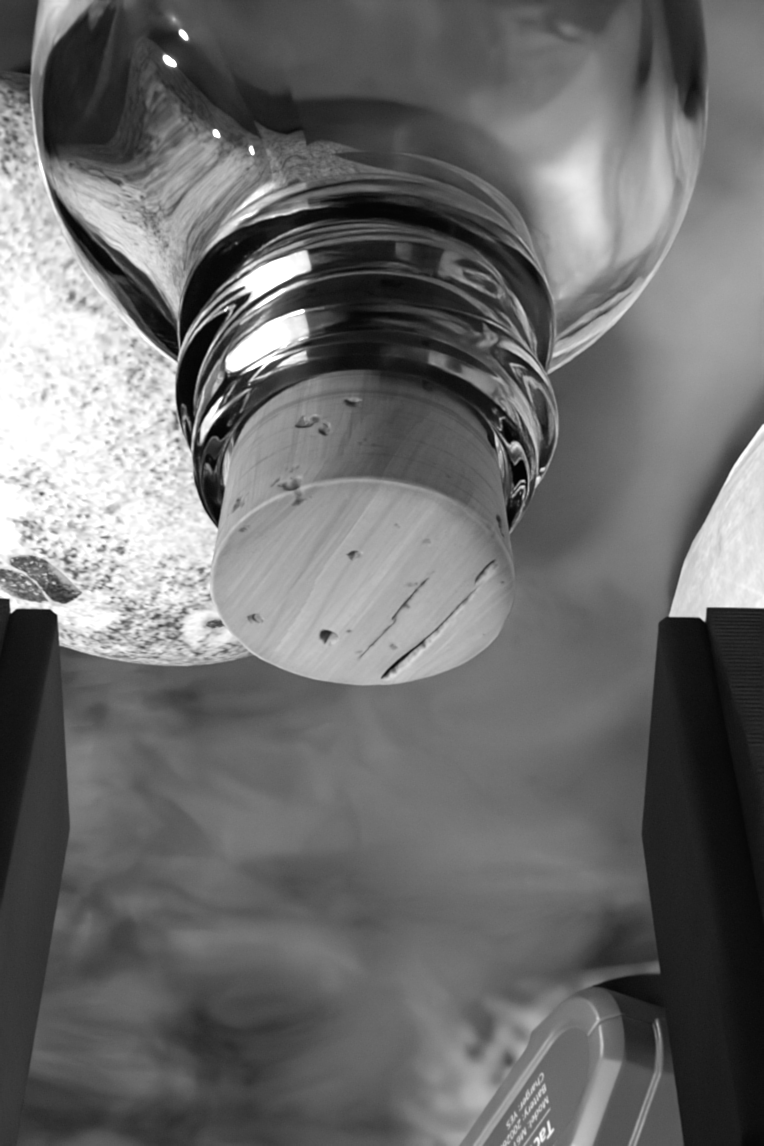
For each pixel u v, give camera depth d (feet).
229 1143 1.168
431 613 0.437
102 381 0.733
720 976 0.306
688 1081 0.332
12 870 0.325
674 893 0.348
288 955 1.068
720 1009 0.303
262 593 0.433
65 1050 1.116
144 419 0.742
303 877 1.032
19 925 0.333
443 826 1.009
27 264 0.713
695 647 0.363
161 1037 1.110
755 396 0.850
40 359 0.727
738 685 0.345
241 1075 1.130
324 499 0.418
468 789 0.993
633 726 0.966
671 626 0.367
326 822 1.007
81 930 1.056
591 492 0.881
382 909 1.046
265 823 1.007
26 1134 1.162
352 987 1.084
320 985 1.083
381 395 0.432
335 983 1.082
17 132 0.707
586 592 0.915
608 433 0.861
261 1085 1.135
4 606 0.366
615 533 0.895
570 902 1.043
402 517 0.421
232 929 1.056
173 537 0.773
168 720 0.965
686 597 0.857
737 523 0.827
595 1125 1.026
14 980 0.329
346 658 0.446
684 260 0.810
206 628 0.812
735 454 0.868
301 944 1.063
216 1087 1.136
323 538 0.424
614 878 1.031
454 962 1.072
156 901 1.043
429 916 1.049
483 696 0.955
